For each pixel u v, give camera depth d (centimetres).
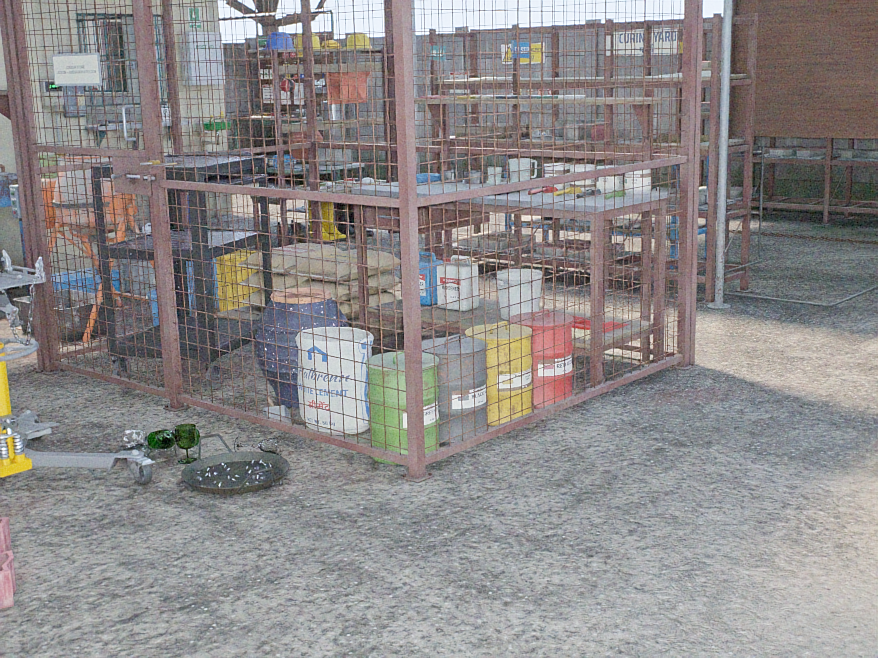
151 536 379.8
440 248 848.7
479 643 304.1
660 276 555.2
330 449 460.0
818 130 773.8
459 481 421.0
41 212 569.2
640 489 408.5
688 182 544.0
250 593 336.7
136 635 314.0
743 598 325.3
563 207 518.3
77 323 655.3
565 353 503.4
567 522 381.3
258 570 351.8
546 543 365.3
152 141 493.9
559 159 823.1
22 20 550.0
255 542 372.5
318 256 666.8
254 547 368.6
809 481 412.0
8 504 411.9
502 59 1292.2
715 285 696.9
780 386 529.4
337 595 333.7
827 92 765.2
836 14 752.2
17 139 567.2
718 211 685.8
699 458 438.2
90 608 330.6
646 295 568.9
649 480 416.9
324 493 413.1
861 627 307.6
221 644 307.6
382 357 427.2
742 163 1120.9
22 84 556.1
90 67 514.2
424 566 351.1
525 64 1273.6
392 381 433.4
